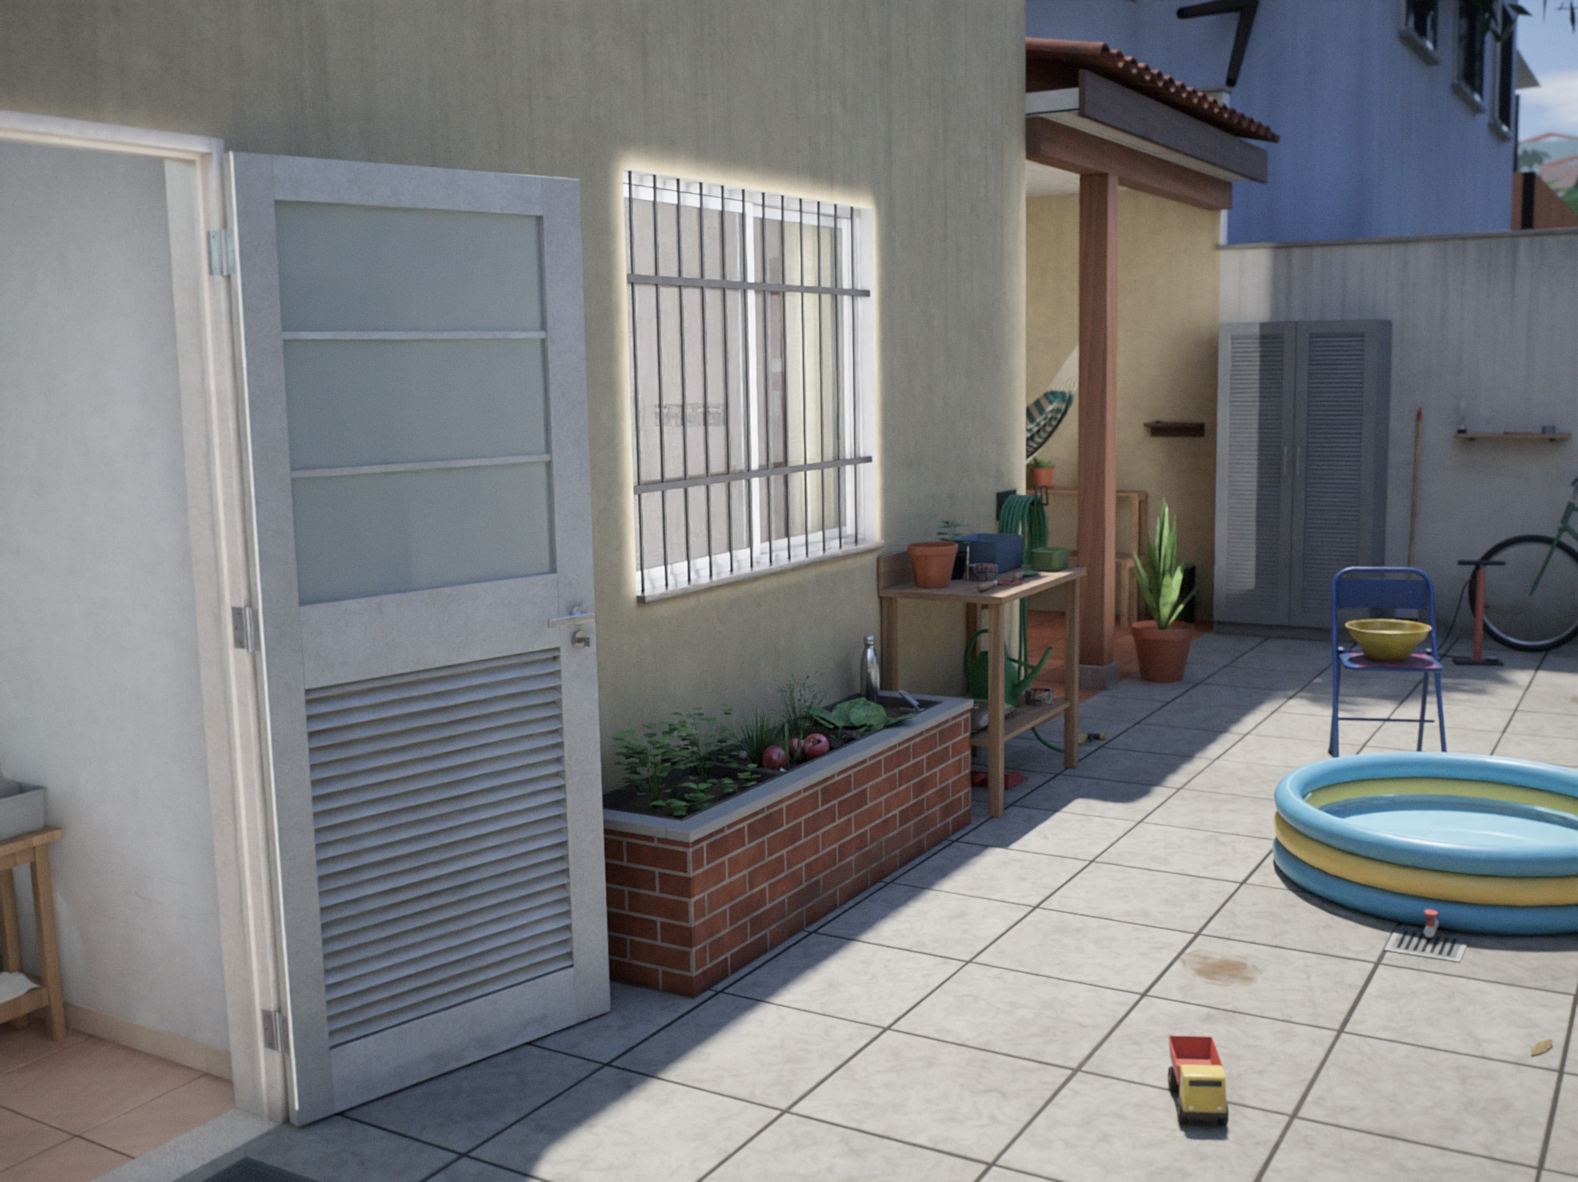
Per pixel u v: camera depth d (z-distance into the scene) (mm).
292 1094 3410
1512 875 4384
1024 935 4521
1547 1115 3368
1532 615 8880
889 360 5782
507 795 3738
